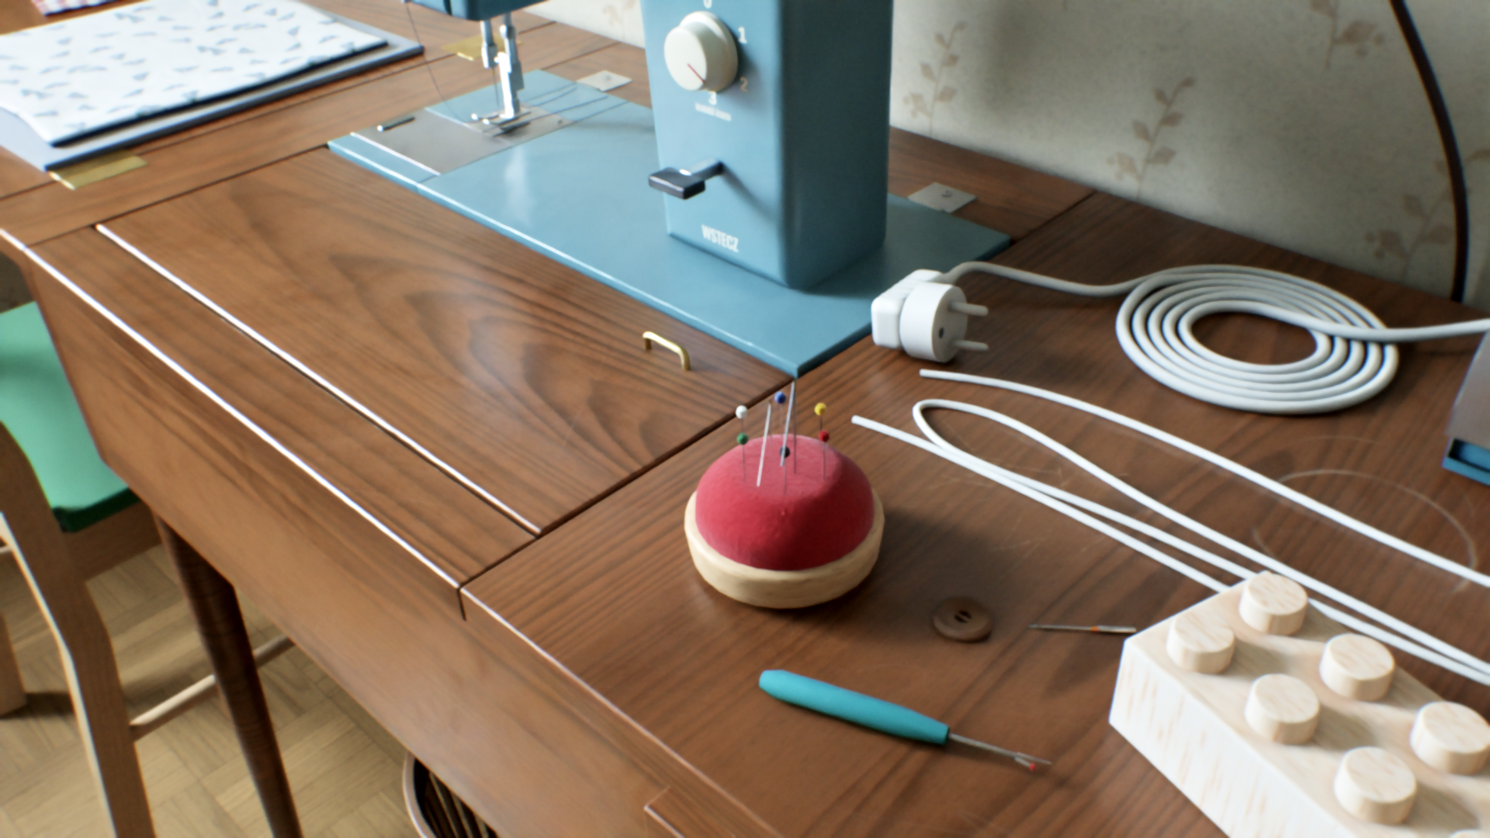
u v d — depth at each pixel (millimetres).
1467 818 340
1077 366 599
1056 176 811
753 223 649
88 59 974
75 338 789
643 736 424
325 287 683
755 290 662
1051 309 643
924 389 586
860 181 659
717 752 415
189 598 957
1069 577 479
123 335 661
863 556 464
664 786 460
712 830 428
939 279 616
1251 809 369
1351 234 692
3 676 1424
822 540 454
